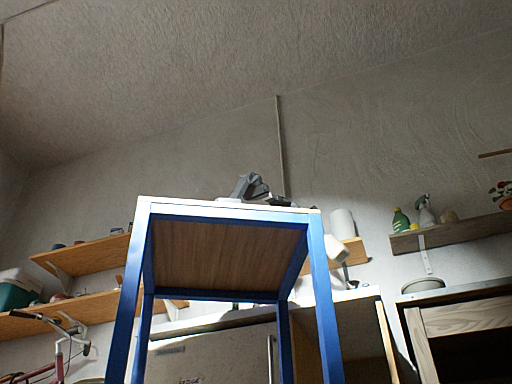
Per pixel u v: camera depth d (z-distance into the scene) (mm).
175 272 1394
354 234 2193
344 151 2718
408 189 2393
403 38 2924
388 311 2037
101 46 2929
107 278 2767
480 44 2863
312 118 2998
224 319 1595
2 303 2567
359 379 1901
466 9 2779
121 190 3250
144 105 3311
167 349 1627
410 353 1786
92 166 3561
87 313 2457
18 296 2645
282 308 1467
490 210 2158
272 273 1409
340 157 2700
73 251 2626
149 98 3261
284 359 1359
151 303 1414
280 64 3061
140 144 3518
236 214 1134
